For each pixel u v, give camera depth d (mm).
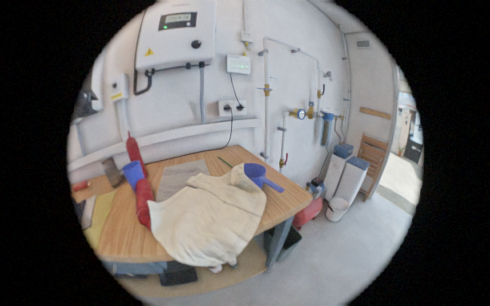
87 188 252
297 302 385
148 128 485
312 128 1020
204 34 324
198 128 569
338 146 1109
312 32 632
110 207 215
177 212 256
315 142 1116
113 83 258
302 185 1286
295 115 777
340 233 859
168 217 238
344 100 1166
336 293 335
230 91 608
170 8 180
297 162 1081
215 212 264
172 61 331
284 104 791
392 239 444
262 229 244
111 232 144
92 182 306
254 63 594
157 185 359
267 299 455
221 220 241
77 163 234
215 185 345
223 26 421
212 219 245
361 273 376
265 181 294
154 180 387
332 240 819
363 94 1025
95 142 325
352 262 524
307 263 683
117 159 435
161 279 395
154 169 468
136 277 320
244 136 748
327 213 1097
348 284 354
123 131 391
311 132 1031
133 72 334
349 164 1004
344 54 919
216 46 469
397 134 2406
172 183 374
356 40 677
